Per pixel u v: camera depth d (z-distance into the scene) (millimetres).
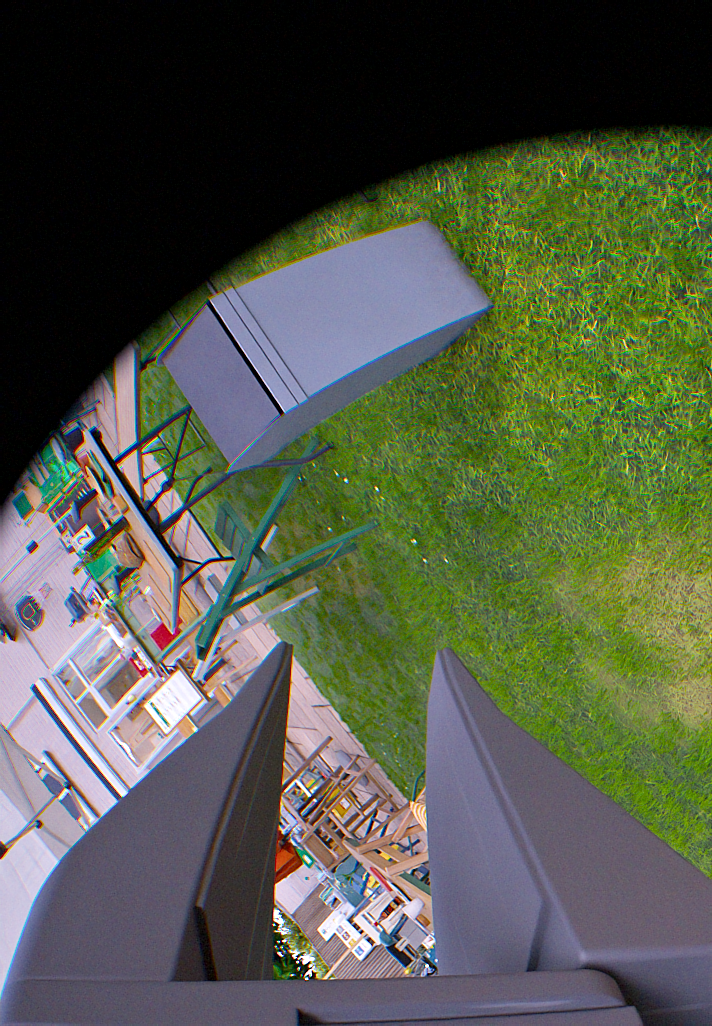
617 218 735
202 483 2986
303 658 4397
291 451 2074
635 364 1041
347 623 3209
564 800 82
